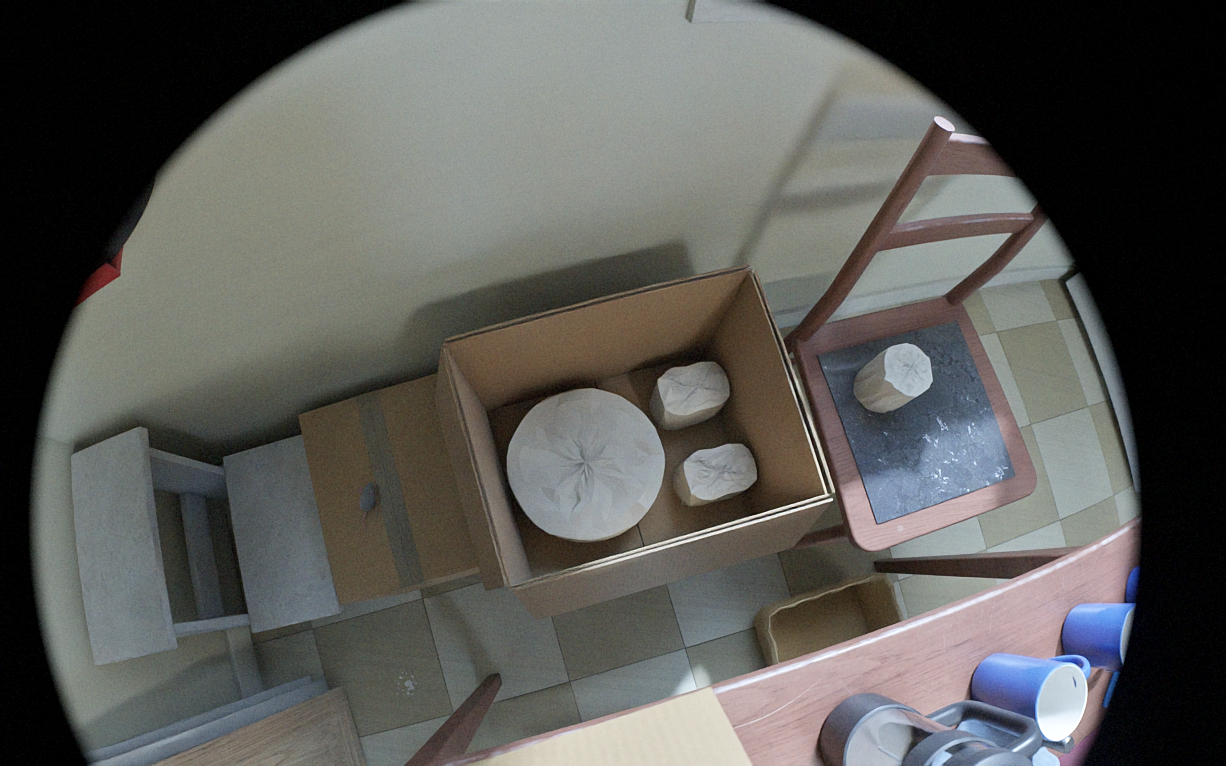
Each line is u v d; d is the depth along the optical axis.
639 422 0.853
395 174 0.507
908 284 1.214
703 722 0.277
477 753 0.478
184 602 1.014
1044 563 0.710
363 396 0.953
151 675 0.861
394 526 0.930
